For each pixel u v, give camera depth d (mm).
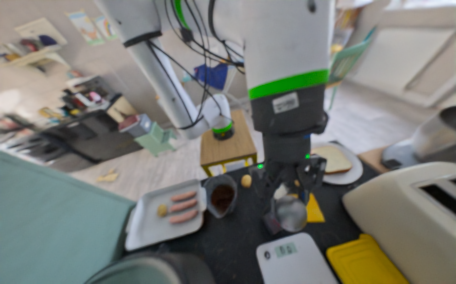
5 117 1915
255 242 377
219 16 281
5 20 1336
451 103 1413
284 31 118
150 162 2065
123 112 1989
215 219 446
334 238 344
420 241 220
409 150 442
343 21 1943
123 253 442
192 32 1686
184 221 449
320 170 211
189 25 354
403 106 1632
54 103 1972
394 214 249
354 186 373
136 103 2225
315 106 141
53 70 1697
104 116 1716
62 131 1752
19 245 258
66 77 1771
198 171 1709
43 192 311
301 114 142
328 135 1606
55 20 1400
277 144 176
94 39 1563
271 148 186
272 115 154
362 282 263
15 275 245
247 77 172
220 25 292
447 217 199
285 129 152
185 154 1996
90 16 1428
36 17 1361
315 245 331
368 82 2021
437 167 245
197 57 1909
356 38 2016
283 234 375
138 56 353
